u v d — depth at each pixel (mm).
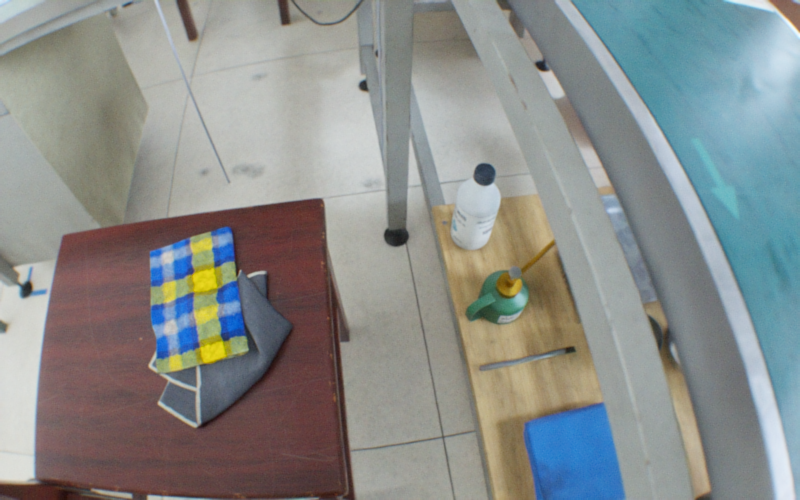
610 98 286
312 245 563
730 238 218
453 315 803
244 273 534
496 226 848
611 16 322
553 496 582
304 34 1493
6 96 549
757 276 206
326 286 538
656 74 286
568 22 317
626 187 288
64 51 730
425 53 1427
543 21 359
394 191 907
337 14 1553
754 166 246
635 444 236
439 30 1495
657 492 212
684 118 264
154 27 1593
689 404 671
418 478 831
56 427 440
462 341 751
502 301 711
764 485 156
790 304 197
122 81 1026
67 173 765
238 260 554
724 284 203
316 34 1491
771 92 291
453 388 920
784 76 308
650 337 259
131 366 485
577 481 596
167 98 1356
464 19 464
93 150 878
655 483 214
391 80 661
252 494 422
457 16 1544
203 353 481
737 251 214
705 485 596
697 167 243
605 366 274
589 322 294
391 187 894
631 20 322
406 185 896
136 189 1175
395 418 891
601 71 289
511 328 752
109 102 956
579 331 747
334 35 1484
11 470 774
